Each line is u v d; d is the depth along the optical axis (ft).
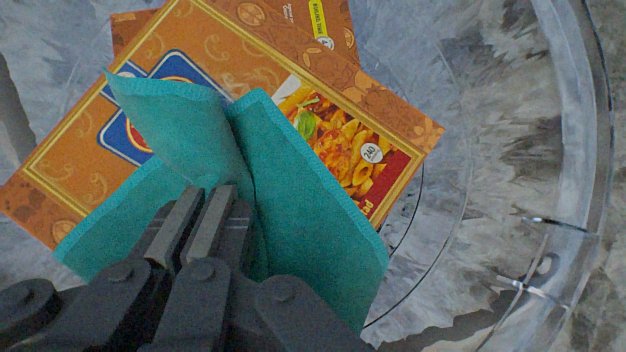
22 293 0.229
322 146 0.454
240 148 0.445
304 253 0.425
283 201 0.438
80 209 0.432
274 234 0.430
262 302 0.232
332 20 0.610
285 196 0.439
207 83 0.461
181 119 0.341
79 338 0.206
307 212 0.436
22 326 0.220
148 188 0.428
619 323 1.273
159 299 0.265
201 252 0.278
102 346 0.201
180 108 0.341
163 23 0.471
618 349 1.259
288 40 0.474
